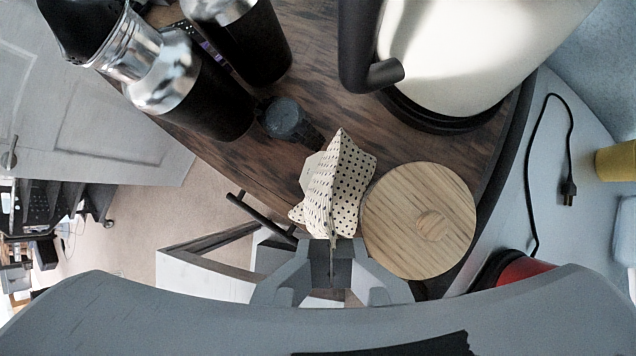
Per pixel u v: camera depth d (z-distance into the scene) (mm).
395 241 140
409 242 139
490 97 142
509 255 192
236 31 141
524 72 105
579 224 190
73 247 1354
